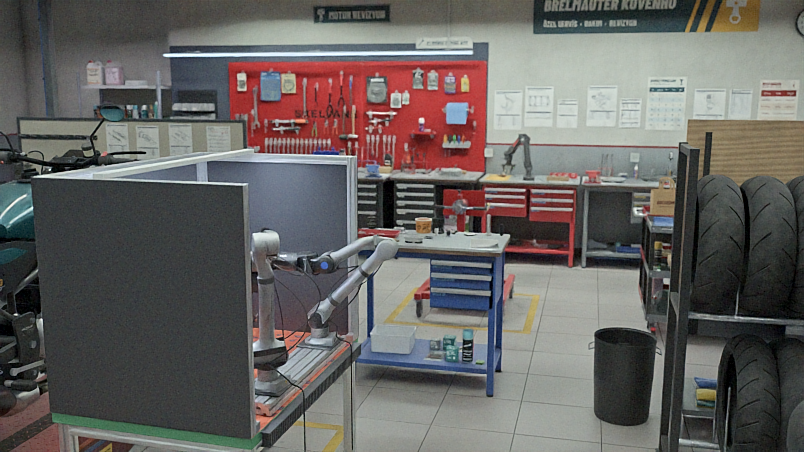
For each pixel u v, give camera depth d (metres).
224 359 2.081
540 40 8.113
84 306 2.176
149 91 9.730
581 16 7.971
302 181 2.922
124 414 2.202
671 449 3.443
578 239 8.375
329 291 2.969
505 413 4.341
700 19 7.706
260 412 2.258
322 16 8.630
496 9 8.167
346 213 2.895
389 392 4.638
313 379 2.538
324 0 8.596
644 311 5.646
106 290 2.146
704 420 4.256
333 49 8.668
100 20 9.725
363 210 8.089
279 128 8.917
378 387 4.716
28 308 2.869
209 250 2.036
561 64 8.104
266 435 2.157
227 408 2.105
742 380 3.321
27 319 2.713
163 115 9.741
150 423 2.183
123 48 9.715
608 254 7.768
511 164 8.217
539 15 8.069
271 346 2.318
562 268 7.862
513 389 4.689
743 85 7.718
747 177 3.712
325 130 8.818
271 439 2.162
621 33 7.909
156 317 2.117
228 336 2.065
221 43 8.978
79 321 2.189
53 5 9.847
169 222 2.054
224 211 2.004
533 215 7.883
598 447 3.933
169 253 2.071
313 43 8.712
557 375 4.919
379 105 8.616
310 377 2.539
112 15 9.673
